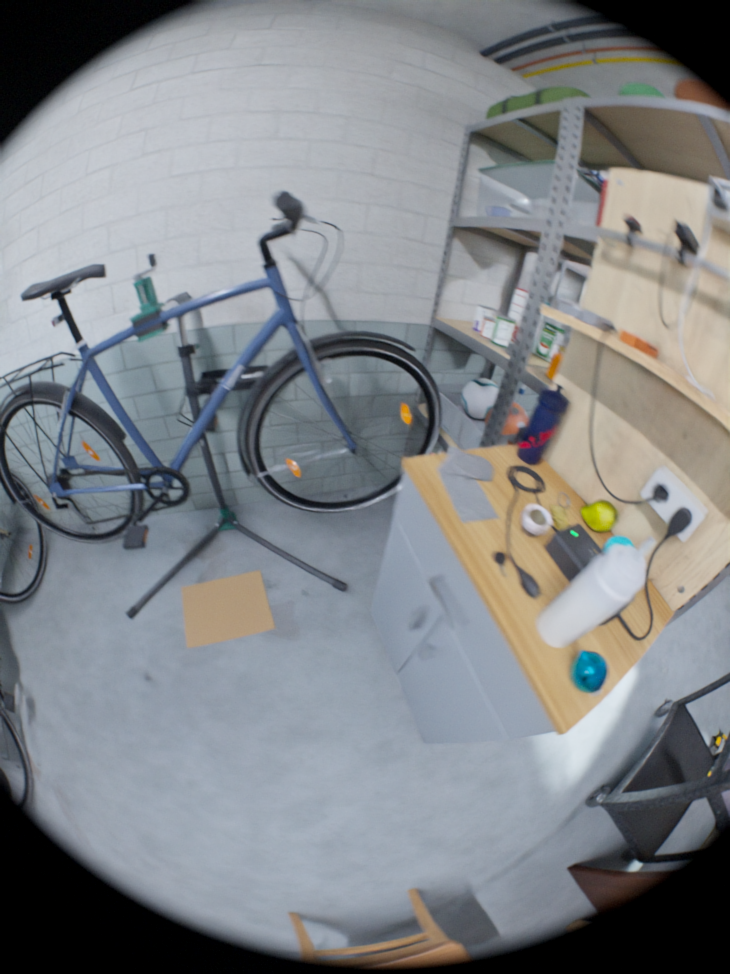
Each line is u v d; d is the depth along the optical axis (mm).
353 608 1196
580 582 304
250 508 1535
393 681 966
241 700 804
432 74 452
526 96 384
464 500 566
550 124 436
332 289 1028
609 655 324
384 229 924
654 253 316
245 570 1246
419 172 789
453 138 697
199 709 726
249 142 539
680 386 282
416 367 882
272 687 874
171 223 631
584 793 509
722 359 258
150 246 648
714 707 576
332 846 413
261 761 639
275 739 719
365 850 412
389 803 579
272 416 1290
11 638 474
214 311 911
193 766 540
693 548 345
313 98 475
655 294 351
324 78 414
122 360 850
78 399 527
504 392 894
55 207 305
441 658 579
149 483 756
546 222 567
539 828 428
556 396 589
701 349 295
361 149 678
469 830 476
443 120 632
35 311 505
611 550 275
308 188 736
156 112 280
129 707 614
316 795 576
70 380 763
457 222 910
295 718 798
